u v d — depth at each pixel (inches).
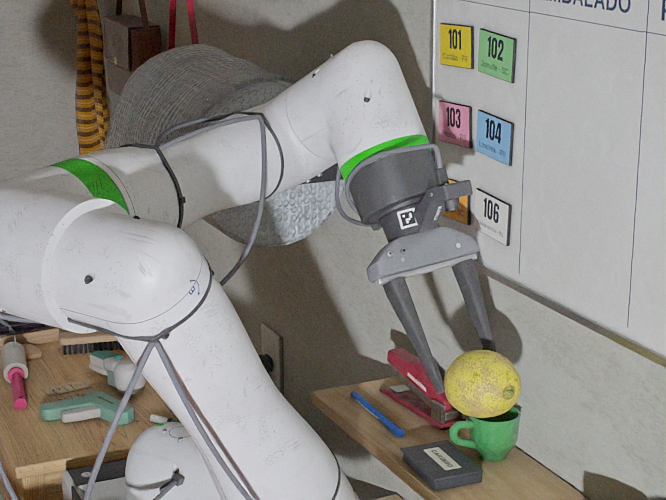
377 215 58.83
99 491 85.15
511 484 60.30
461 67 63.57
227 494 52.79
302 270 86.34
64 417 98.17
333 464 54.59
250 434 50.34
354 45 59.14
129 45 104.10
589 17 54.10
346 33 76.10
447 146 66.07
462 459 61.42
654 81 50.84
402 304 57.20
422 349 57.08
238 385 48.81
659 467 54.31
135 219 46.73
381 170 57.72
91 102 119.73
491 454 62.24
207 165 57.04
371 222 59.86
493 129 61.58
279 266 89.93
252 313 95.84
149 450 60.19
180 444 59.92
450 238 59.11
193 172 56.15
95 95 117.37
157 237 45.16
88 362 110.64
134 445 61.12
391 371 70.28
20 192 49.18
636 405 55.24
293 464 52.11
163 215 54.17
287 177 61.06
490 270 63.47
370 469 80.43
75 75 127.85
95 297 45.67
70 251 46.37
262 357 92.39
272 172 59.96
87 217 47.28
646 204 52.22
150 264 44.62
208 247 102.99
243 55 91.26
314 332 85.78
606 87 53.65
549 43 56.93
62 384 105.92
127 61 104.58
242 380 48.90
